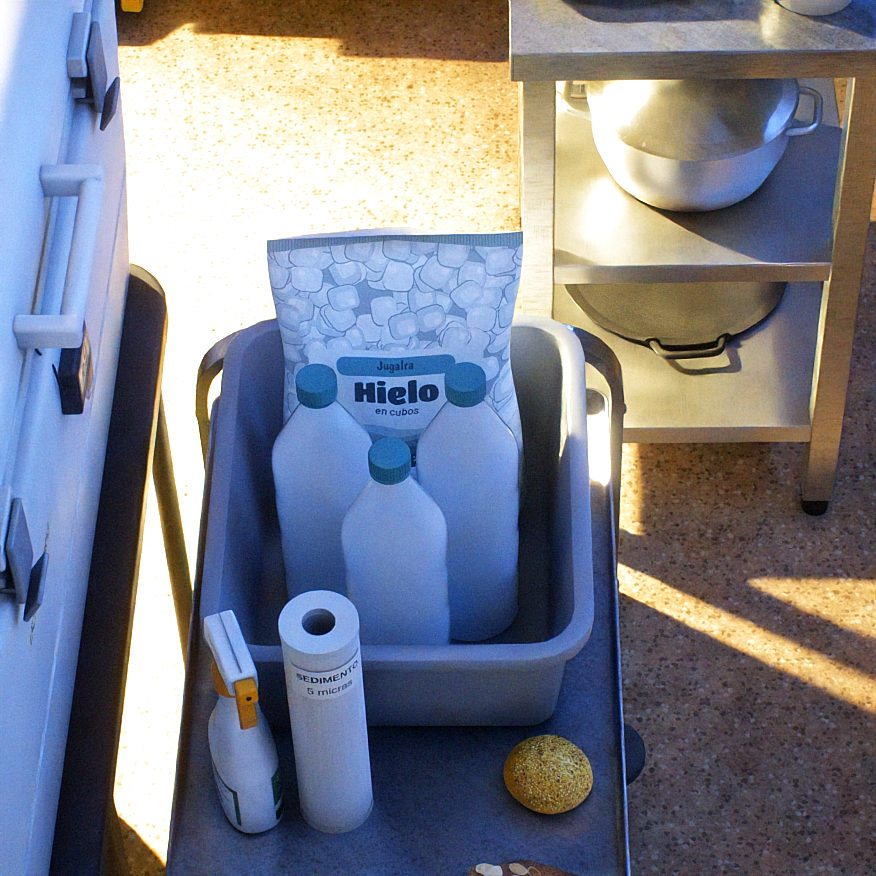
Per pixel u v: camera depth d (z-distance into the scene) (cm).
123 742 306.5
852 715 306.5
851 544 324.6
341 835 214.1
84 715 223.1
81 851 213.6
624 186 301.9
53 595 204.5
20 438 193.3
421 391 222.8
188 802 216.7
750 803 298.4
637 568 322.8
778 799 298.6
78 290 194.3
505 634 227.6
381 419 224.1
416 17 399.2
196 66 392.4
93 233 199.1
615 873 210.9
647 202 301.2
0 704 179.0
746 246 297.3
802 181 304.7
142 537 239.5
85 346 208.0
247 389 234.1
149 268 362.2
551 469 237.4
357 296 219.0
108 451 244.2
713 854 293.7
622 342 326.2
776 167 306.5
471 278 217.9
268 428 241.3
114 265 240.6
